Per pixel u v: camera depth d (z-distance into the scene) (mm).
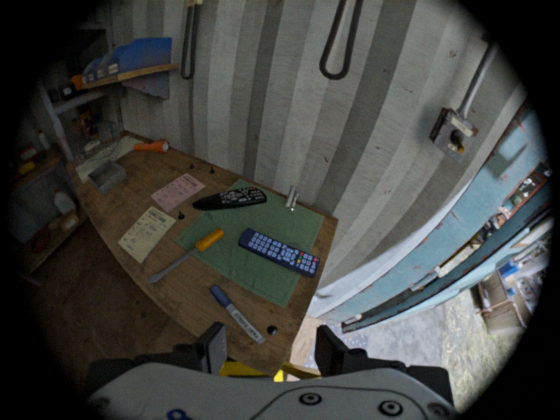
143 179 494
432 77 198
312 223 491
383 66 245
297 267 366
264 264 381
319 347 90
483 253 287
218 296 297
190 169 568
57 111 318
